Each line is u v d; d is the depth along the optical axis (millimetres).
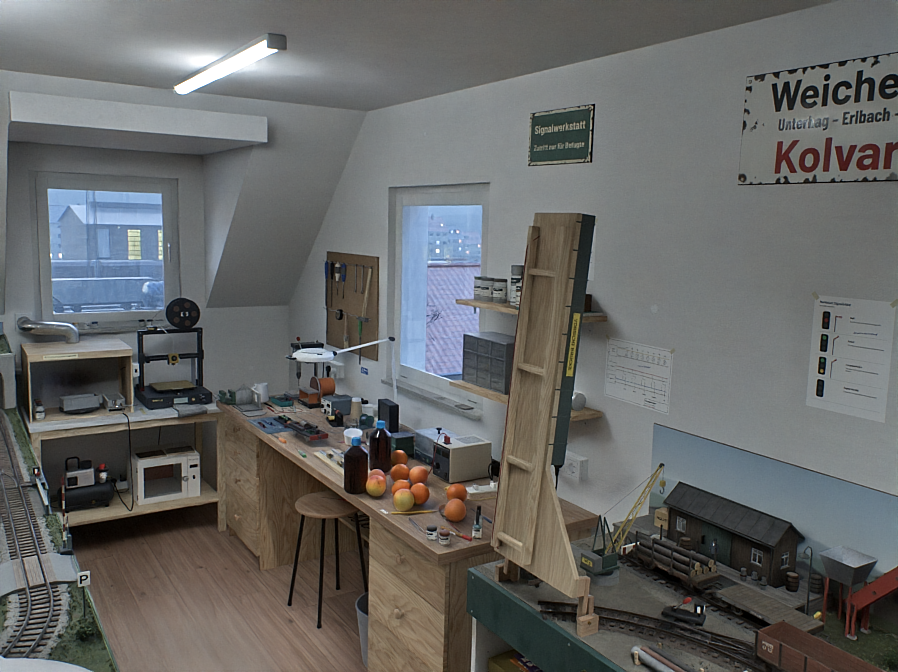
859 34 1968
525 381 2083
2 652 1772
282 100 3902
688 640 1883
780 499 2210
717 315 2364
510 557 2096
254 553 4338
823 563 1978
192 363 4774
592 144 2774
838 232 2035
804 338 2129
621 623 1955
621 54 2641
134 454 4599
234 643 3437
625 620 1956
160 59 2972
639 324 2631
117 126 3571
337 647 3422
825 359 2081
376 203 4178
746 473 2300
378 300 4207
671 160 2483
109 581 3992
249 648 3400
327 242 4736
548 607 2045
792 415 2171
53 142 4341
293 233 4765
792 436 2174
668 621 1957
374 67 3001
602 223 2754
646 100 2558
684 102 2430
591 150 2777
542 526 1994
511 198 3186
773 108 2168
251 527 4174
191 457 4606
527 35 2434
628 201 2645
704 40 2357
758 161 2214
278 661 3306
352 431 3702
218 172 4648
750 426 2286
